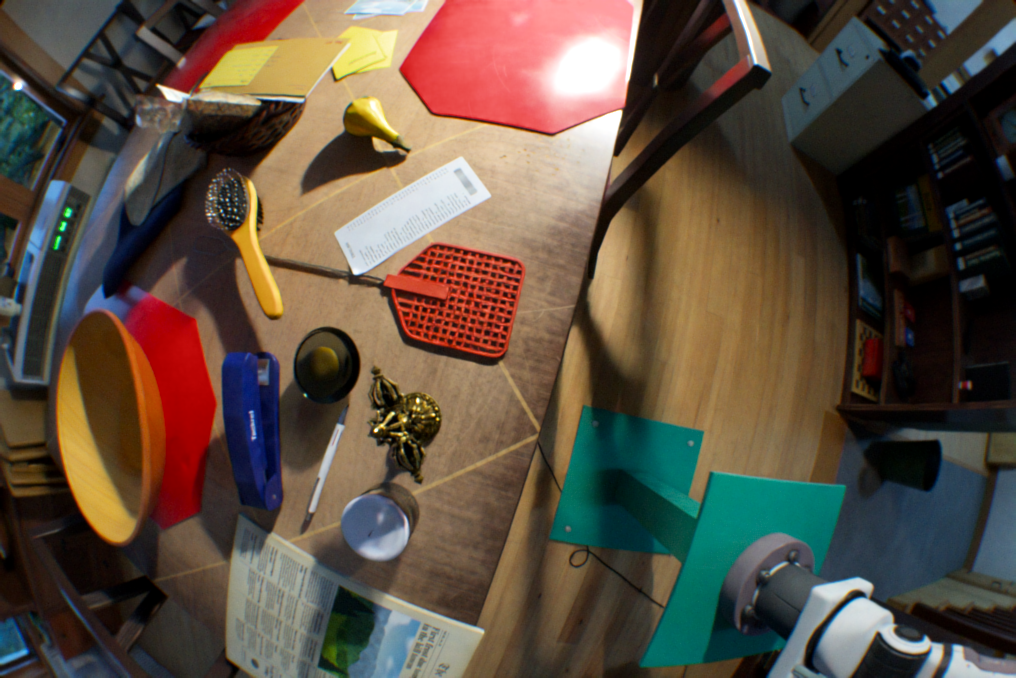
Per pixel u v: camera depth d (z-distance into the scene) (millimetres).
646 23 535
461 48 390
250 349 334
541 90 380
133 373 230
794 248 1170
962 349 510
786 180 1216
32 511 390
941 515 992
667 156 461
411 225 354
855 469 1049
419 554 312
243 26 414
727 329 1116
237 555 294
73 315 332
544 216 358
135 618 231
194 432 317
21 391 482
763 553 365
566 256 353
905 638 107
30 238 450
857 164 1059
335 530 312
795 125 1187
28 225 484
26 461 369
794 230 1181
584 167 368
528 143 370
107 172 848
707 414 1077
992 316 431
